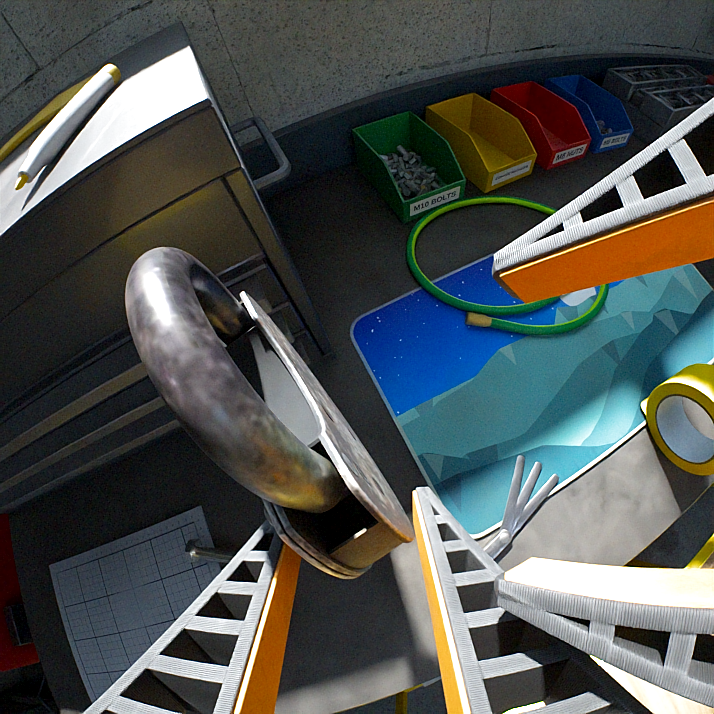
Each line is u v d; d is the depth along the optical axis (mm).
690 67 459
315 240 470
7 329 151
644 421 304
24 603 315
